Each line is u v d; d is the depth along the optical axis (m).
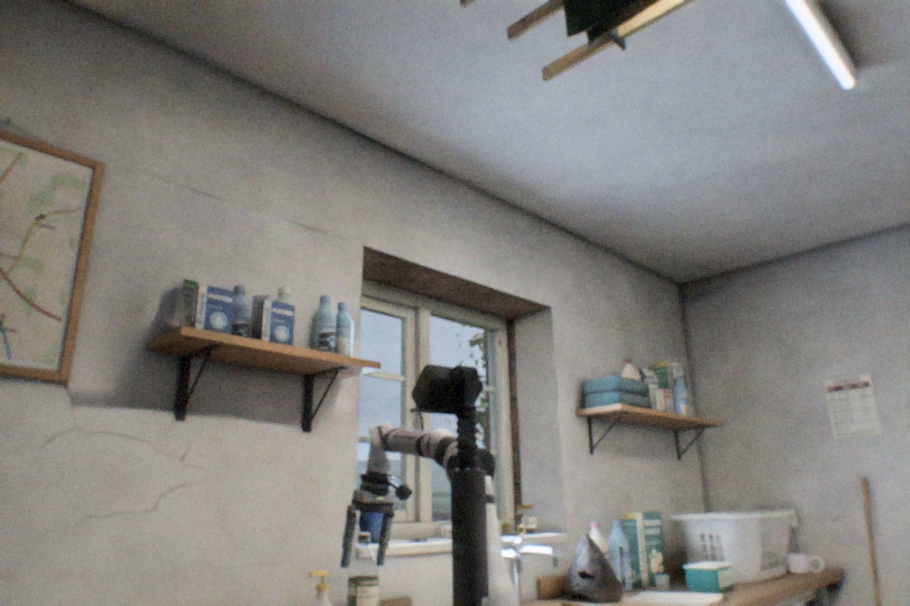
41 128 1.464
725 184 2.572
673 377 3.200
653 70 1.886
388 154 2.277
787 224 2.949
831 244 3.185
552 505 2.556
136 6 1.600
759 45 1.777
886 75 1.897
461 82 1.934
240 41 1.740
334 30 1.709
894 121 2.134
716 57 1.828
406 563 1.927
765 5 1.628
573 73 1.899
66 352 1.383
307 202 1.972
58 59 1.526
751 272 3.453
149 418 1.497
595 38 1.063
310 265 1.929
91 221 1.484
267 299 1.708
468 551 0.894
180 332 1.392
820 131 2.198
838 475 2.956
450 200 2.453
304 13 1.646
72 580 1.304
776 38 1.748
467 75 1.903
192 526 1.511
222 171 1.788
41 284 1.386
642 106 2.060
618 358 3.072
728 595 2.225
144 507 1.443
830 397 3.045
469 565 0.888
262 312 1.606
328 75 1.891
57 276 1.414
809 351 3.162
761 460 3.221
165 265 1.611
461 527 0.906
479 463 1.057
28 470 1.297
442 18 1.675
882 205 2.760
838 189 2.615
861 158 2.374
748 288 3.446
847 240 3.136
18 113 1.435
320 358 1.634
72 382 1.394
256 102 1.920
